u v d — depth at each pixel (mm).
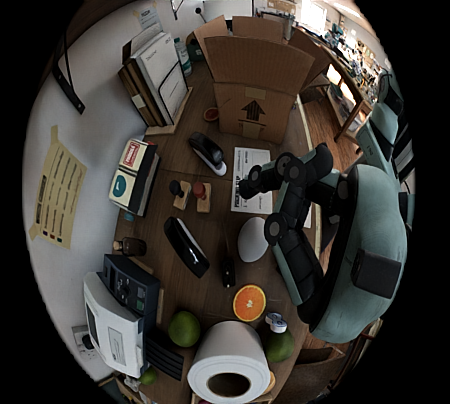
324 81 1121
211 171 316
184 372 143
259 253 192
